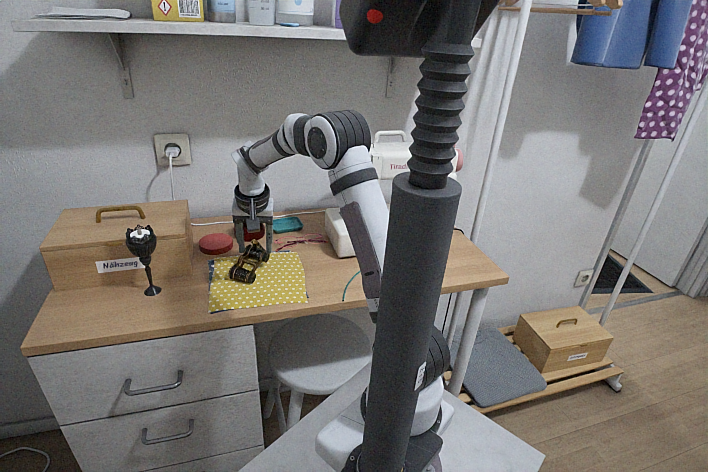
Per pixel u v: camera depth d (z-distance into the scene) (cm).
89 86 89.4
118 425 81.8
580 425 145.9
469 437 74.6
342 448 52.1
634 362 175.6
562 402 154.8
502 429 76.4
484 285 94.3
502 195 141.8
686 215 217.4
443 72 25.1
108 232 81.6
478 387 141.3
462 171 131.7
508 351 157.8
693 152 210.6
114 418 80.6
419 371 37.4
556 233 160.0
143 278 85.2
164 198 106.9
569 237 163.6
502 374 147.0
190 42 91.4
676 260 224.8
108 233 81.3
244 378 85.9
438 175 28.5
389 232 31.8
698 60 109.4
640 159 155.3
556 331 154.9
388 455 42.9
